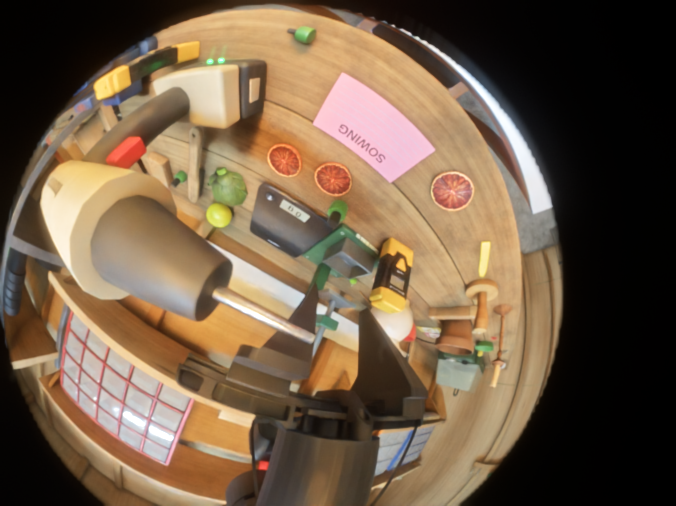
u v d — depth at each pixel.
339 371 0.607
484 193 0.085
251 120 0.161
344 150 0.159
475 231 0.131
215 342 0.491
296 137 0.169
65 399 0.138
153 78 0.076
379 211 0.219
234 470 0.346
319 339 0.291
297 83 0.097
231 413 0.264
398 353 0.090
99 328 0.205
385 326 0.388
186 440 0.396
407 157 0.122
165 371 0.251
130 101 0.110
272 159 0.216
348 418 0.057
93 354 0.211
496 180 0.059
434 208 0.156
